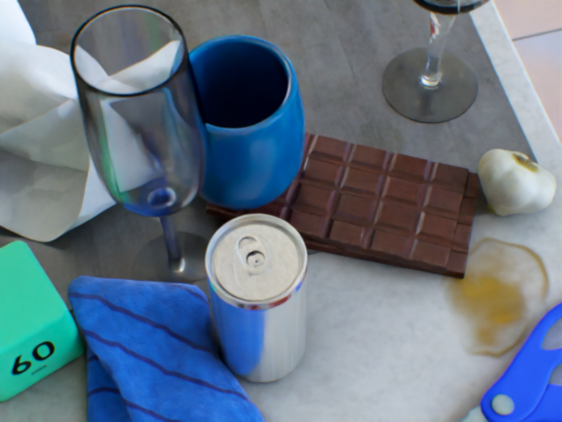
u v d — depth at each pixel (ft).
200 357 1.937
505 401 1.889
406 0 2.444
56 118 2.044
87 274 2.084
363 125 2.262
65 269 2.090
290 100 1.854
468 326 2.015
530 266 2.081
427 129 2.253
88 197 2.033
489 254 2.096
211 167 1.902
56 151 2.133
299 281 1.664
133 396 1.883
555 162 2.207
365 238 2.067
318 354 1.990
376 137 2.245
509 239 2.113
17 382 1.917
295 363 1.940
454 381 1.958
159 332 1.941
